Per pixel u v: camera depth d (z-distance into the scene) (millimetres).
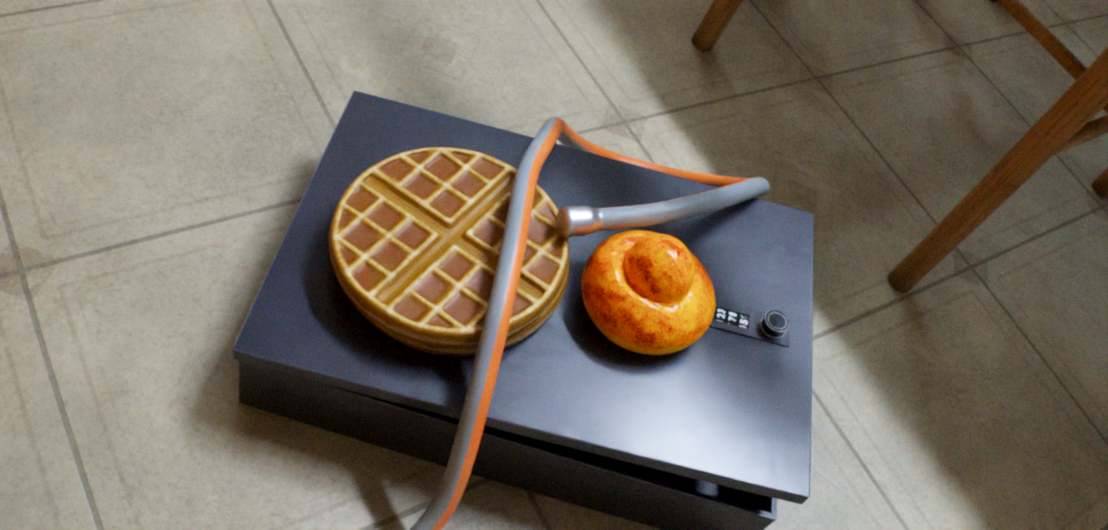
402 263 664
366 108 800
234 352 643
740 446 670
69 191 772
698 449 663
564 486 715
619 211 712
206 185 814
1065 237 1114
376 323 664
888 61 1219
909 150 1121
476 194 716
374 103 805
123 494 646
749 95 1093
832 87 1149
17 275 716
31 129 796
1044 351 988
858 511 806
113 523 632
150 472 660
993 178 853
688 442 665
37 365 680
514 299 644
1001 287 1027
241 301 759
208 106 865
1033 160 819
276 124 875
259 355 642
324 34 960
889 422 872
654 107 1034
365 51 961
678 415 676
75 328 705
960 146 1157
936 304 981
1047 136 800
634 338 677
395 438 705
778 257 786
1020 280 1043
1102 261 1109
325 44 952
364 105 801
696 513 712
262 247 794
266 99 889
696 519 720
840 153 1079
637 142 994
